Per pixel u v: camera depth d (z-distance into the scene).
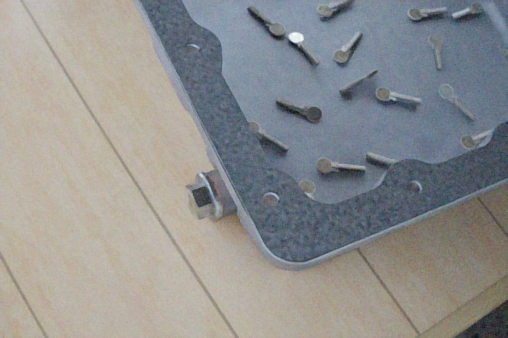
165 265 0.459
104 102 0.503
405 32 0.550
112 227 0.466
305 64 0.526
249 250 0.470
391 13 0.556
